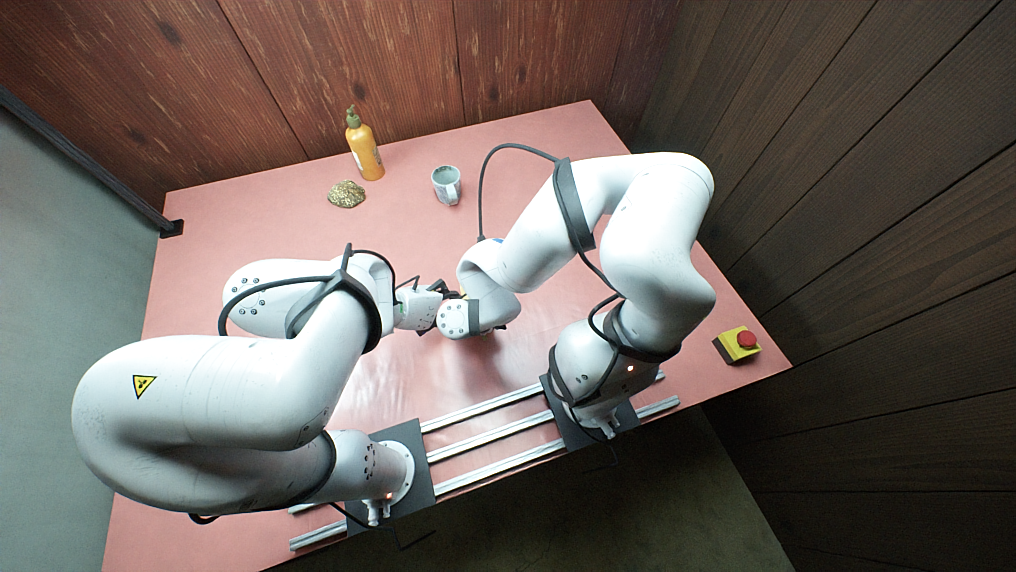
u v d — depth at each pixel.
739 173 1.170
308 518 0.744
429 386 0.878
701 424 1.689
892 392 0.914
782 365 0.898
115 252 1.252
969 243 0.711
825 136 0.902
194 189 1.211
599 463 1.610
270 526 0.737
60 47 0.888
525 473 1.592
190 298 1.003
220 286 1.022
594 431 0.799
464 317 0.634
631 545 1.460
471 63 1.228
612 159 0.419
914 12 0.697
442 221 1.135
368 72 1.151
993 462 0.765
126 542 0.725
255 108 1.137
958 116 0.679
